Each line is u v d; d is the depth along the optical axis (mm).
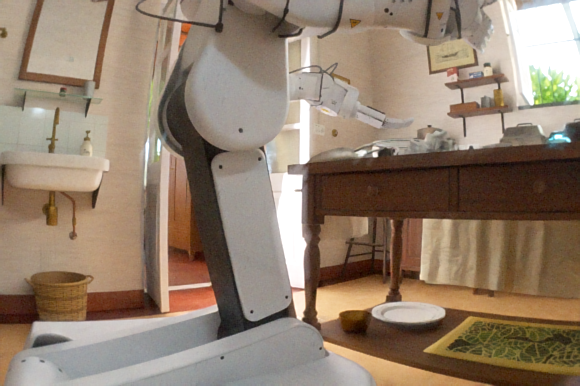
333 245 3158
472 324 1043
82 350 500
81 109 1809
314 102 1082
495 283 1211
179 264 3560
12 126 1528
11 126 1524
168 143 658
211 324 639
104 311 1816
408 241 2753
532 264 1112
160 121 650
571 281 983
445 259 1392
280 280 592
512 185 678
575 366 590
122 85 1976
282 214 2834
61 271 1625
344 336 1045
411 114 3289
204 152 537
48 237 1664
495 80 2569
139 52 2043
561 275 1017
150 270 2219
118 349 536
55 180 1372
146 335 568
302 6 442
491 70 2598
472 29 599
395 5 491
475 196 744
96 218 1862
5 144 1502
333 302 2314
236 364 494
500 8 2566
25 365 409
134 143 2031
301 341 562
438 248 1422
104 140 1898
